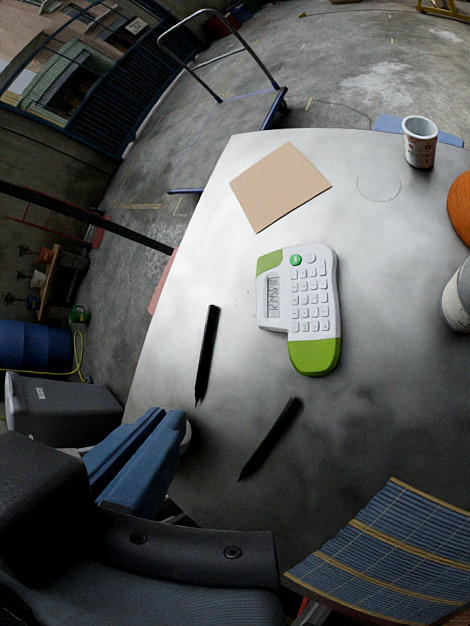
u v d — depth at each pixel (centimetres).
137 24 141.2
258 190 33.4
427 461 16.0
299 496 23.1
